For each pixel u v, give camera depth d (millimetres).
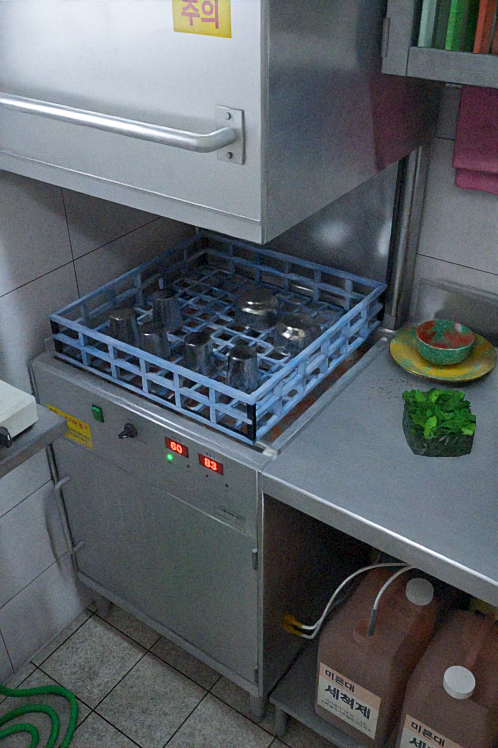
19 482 1625
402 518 1121
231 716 1744
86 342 1429
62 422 1252
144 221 1685
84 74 1031
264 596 1416
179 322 1569
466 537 1088
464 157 1319
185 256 1737
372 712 1443
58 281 1525
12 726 1712
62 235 1492
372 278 1580
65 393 1484
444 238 1493
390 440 1274
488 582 1020
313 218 1597
